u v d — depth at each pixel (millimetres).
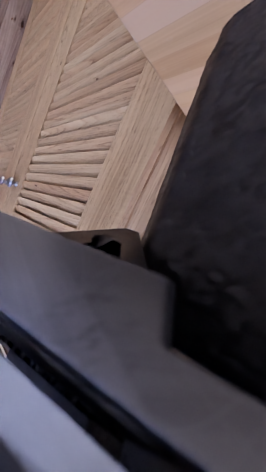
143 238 60
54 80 498
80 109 387
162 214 50
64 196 382
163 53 156
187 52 149
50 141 462
